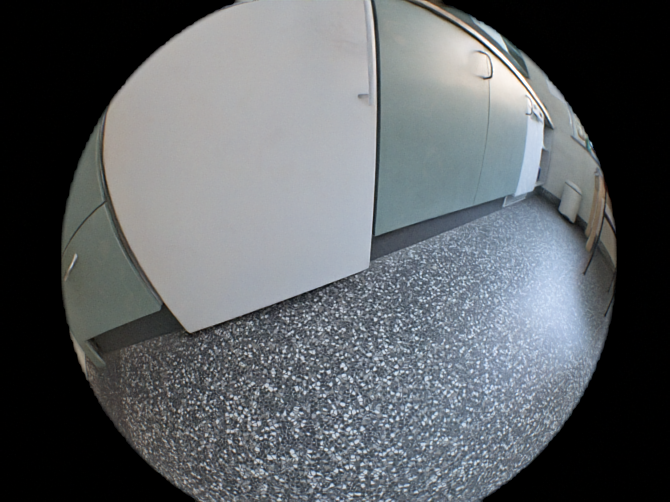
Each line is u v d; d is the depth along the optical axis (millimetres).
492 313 517
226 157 290
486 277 633
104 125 89
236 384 397
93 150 98
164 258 320
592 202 743
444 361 430
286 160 344
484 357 417
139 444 139
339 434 322
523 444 176
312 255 499
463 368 407
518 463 121
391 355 459
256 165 324
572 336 357
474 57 311
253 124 279
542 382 299
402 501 175
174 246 321
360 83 304
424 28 228
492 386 351
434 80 346
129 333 394
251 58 199
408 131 414
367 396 386
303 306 580
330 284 642
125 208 225
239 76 213
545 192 1424
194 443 253
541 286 568
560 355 332
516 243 789
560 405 190
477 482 151
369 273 674
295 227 435
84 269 187
